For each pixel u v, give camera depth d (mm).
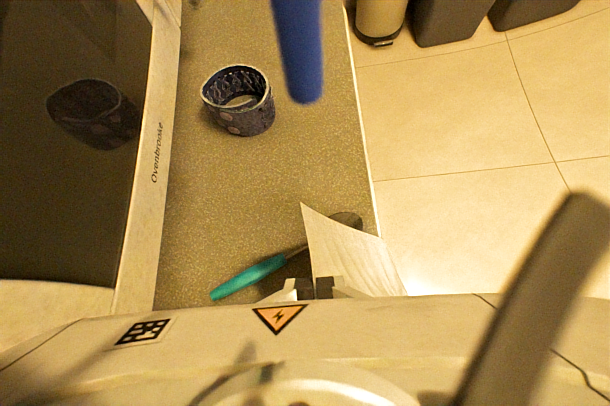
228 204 301
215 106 296
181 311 120
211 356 90
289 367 61
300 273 268
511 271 1091
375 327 97
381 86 1438
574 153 1223
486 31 1477
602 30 1394
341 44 360
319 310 110
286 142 320
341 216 277
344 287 149
